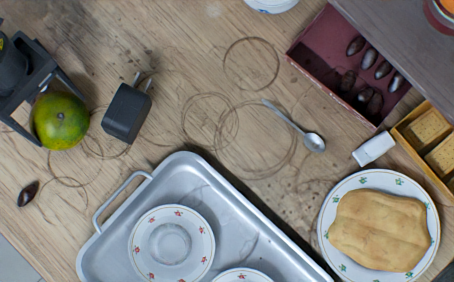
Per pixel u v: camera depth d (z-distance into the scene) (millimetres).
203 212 1737
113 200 1741
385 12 1287
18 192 1742
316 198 1742
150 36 1773
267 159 1749
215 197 1740
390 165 1749
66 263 1729
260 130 1755
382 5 1288
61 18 1776
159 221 1721
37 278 2461
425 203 1723
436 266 1730
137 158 1749
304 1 1780
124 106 1665
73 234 1734
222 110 1759
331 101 1761
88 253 1720
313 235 1735
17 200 1732
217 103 1760
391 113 1759
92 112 1757
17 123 1645
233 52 1770
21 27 1774
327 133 1755
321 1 1780
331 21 1775
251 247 1731
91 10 1777
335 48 1770
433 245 1717
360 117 1726
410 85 1763
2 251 2468
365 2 1288
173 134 1754
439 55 1281
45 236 1734
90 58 1768
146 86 1692
